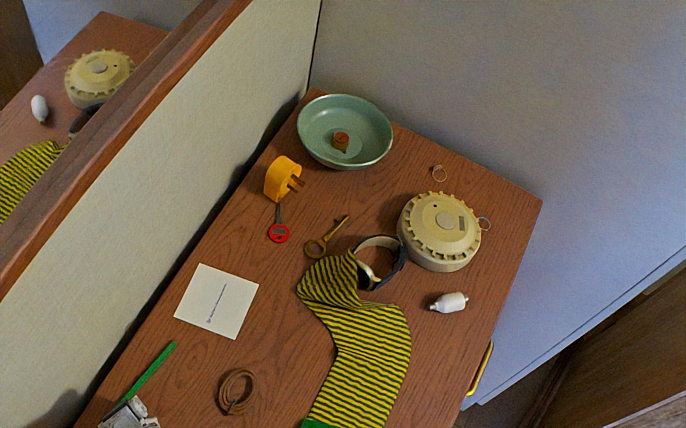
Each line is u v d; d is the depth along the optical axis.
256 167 0.730
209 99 0.546
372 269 0.680
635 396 0.922
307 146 0.693
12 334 0.456
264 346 0.657
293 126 0.748
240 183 0.725
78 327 0.562
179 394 0.645
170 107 0.486
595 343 1.321
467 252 0.649
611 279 0.771
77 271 0.500
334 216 0.703
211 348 0.659
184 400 0.643
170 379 0.651
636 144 0.567
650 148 0.558
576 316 0.889
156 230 0.608
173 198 0.602
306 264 0.685
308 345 0.655
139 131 0.462
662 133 0.532
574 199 0.697
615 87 0.526
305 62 0.743
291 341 0.657
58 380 0.583
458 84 0.658
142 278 0.645
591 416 1.069
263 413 0.635
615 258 0.733
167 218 0.617
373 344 0.650
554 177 0.689
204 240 0.700
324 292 0.645
